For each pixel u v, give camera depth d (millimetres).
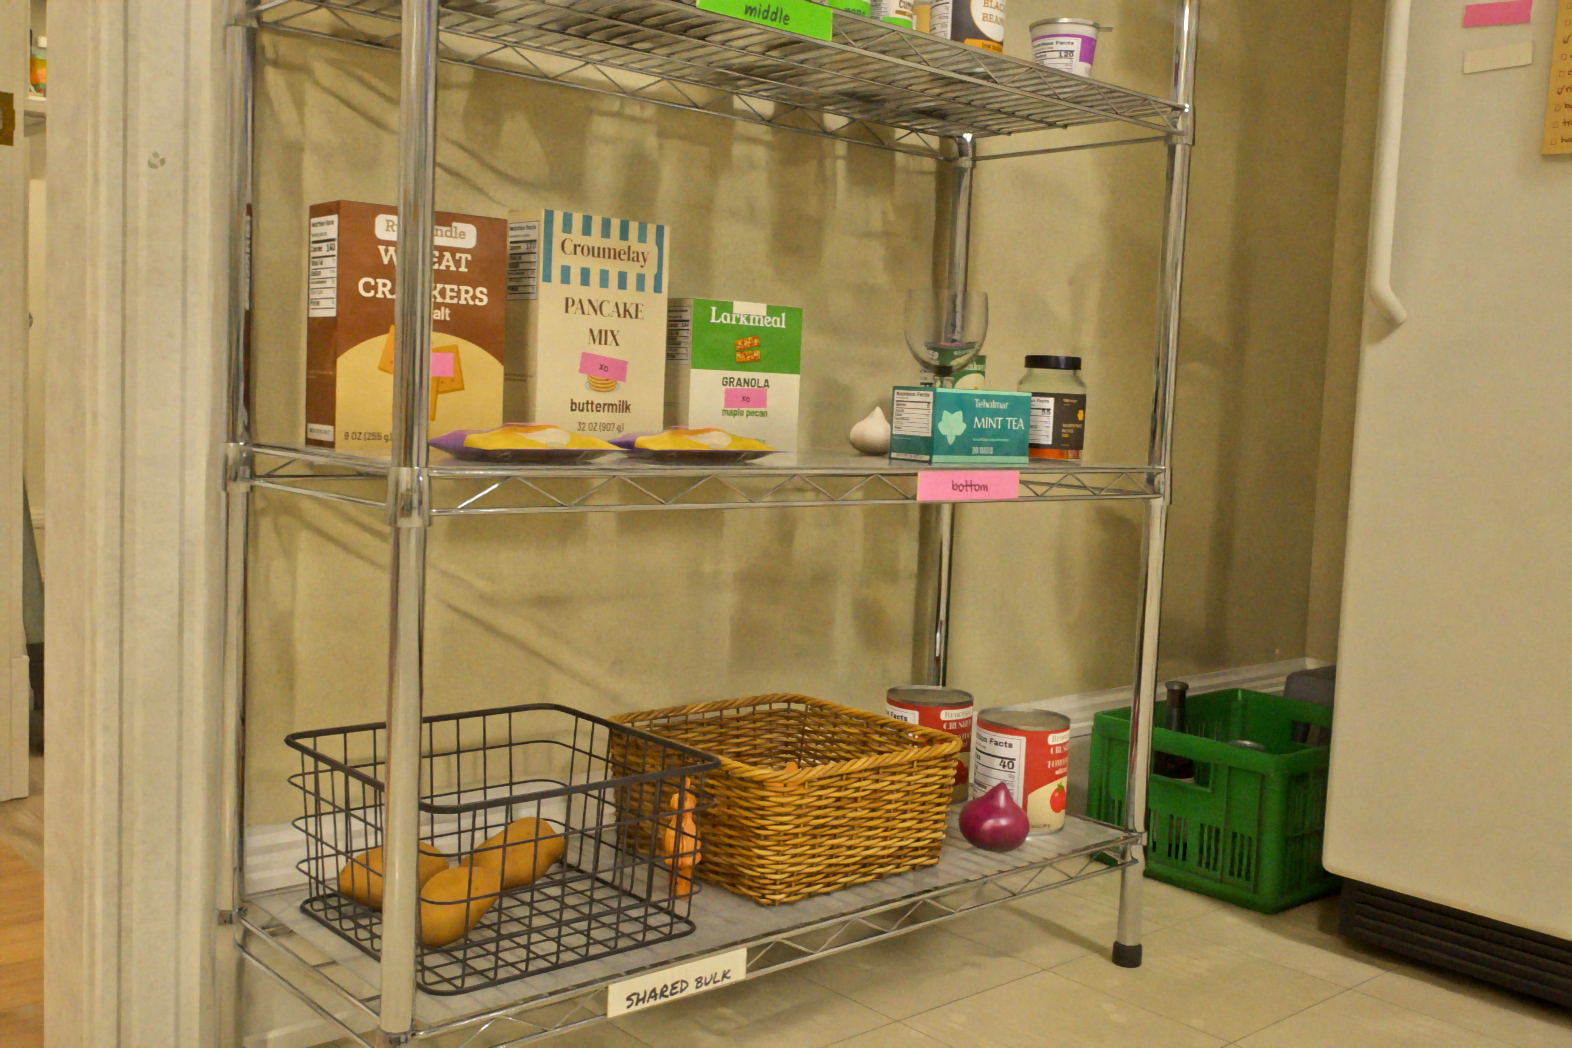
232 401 1257
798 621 1768
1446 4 1588
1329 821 1710
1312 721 2178
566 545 1544
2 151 2023
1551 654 1524
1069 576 2100
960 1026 1490
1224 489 2338
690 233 1612
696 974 1240
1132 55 2087
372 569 1404
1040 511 2045
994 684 2014
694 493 1648
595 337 1403
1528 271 1532
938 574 1861
